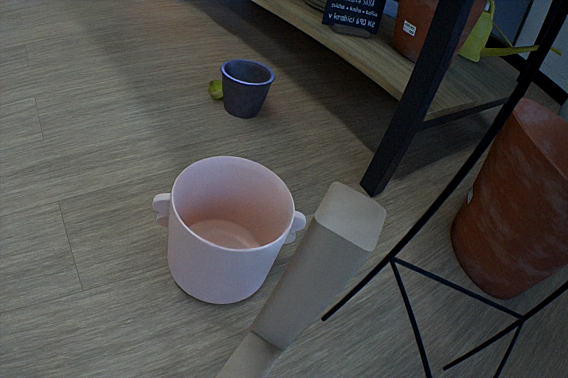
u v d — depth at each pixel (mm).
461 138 777
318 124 781
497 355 378
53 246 556
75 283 512
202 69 940
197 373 422
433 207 258
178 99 835
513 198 365
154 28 1144
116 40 1075
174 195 431
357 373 404
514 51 579
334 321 461
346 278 104
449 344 410
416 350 413
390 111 840
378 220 98
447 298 465
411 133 511
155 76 911
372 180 610
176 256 448
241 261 384
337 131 765
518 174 350
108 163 685
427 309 457
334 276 107
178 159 692
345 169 678
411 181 656
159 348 446
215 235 561
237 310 482
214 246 375
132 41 1067
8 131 759
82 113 798
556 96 1092
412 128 500
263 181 467
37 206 612
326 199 105
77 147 717
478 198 458
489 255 429
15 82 909
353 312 468
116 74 919
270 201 472
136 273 525
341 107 837
